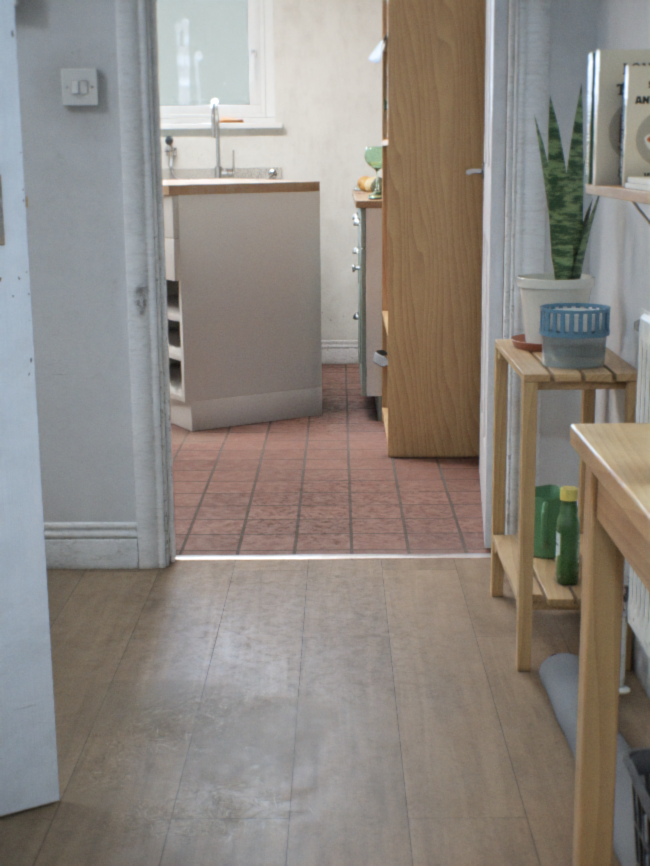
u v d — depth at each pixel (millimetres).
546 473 3344
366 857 1995
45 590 2085
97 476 3360
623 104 2308
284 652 2815
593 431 1357
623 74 2314
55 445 3344
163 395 3333
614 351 2948
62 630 2958
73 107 3167
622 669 2581
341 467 4454
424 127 4355
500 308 3364
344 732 2425
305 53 6310
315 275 5213
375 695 2588
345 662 2757
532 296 2849
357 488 4175
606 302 3032
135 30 3114
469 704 2540
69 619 3028
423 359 4520
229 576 3323
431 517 3837
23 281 1978
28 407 2017
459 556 3461
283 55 6314
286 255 5129
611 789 1432
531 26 3100
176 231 4869
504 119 3265
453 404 4551
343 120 6374
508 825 2084
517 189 3185
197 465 4504
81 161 3194
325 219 6476
